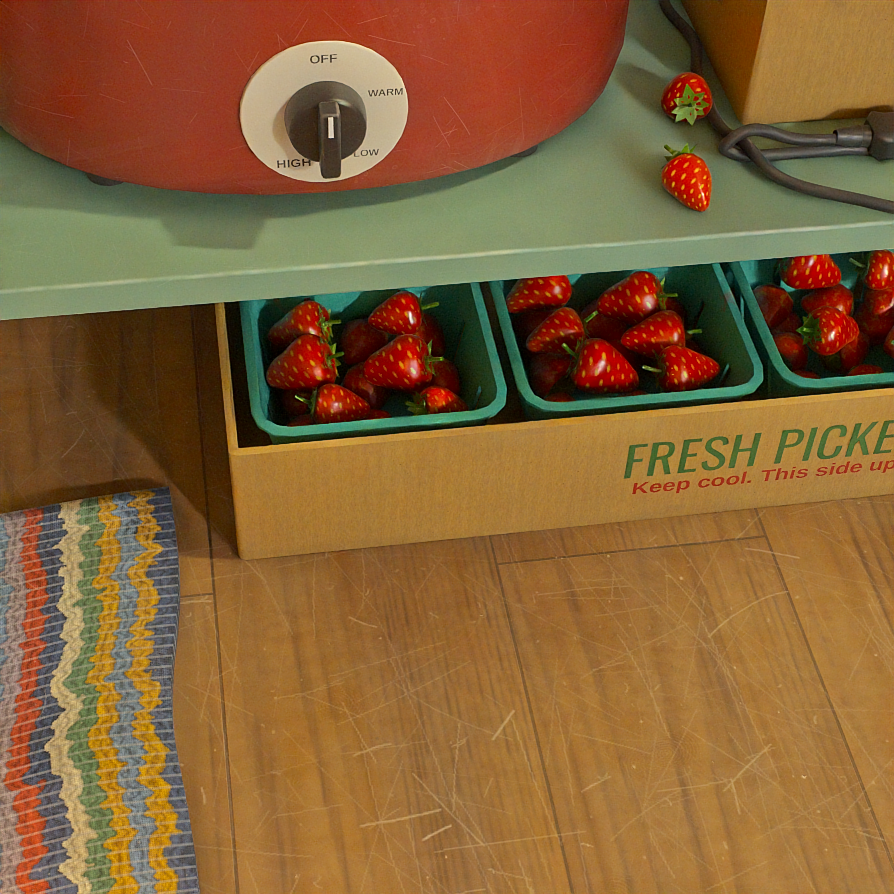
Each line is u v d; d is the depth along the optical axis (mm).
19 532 849
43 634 806
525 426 816
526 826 753
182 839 729
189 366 957
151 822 734
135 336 973
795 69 783
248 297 726
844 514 895
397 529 858
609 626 836
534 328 919
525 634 830
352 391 885
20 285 703
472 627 832
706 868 742
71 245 723
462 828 752
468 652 821
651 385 950
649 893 732
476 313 881
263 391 850
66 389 940
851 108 806
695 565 866
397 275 730
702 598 850
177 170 718
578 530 880
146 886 711
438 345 914
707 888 735
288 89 684
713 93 823
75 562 837
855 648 831
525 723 793
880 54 785
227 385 828
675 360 862
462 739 785
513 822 755
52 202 743
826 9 760
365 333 907
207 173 717
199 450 911
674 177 748
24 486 888
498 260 733
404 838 747
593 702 803
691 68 830
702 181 745
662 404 849
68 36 678
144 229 732
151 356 962
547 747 784
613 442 834
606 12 741
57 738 766
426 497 843
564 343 869
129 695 781
